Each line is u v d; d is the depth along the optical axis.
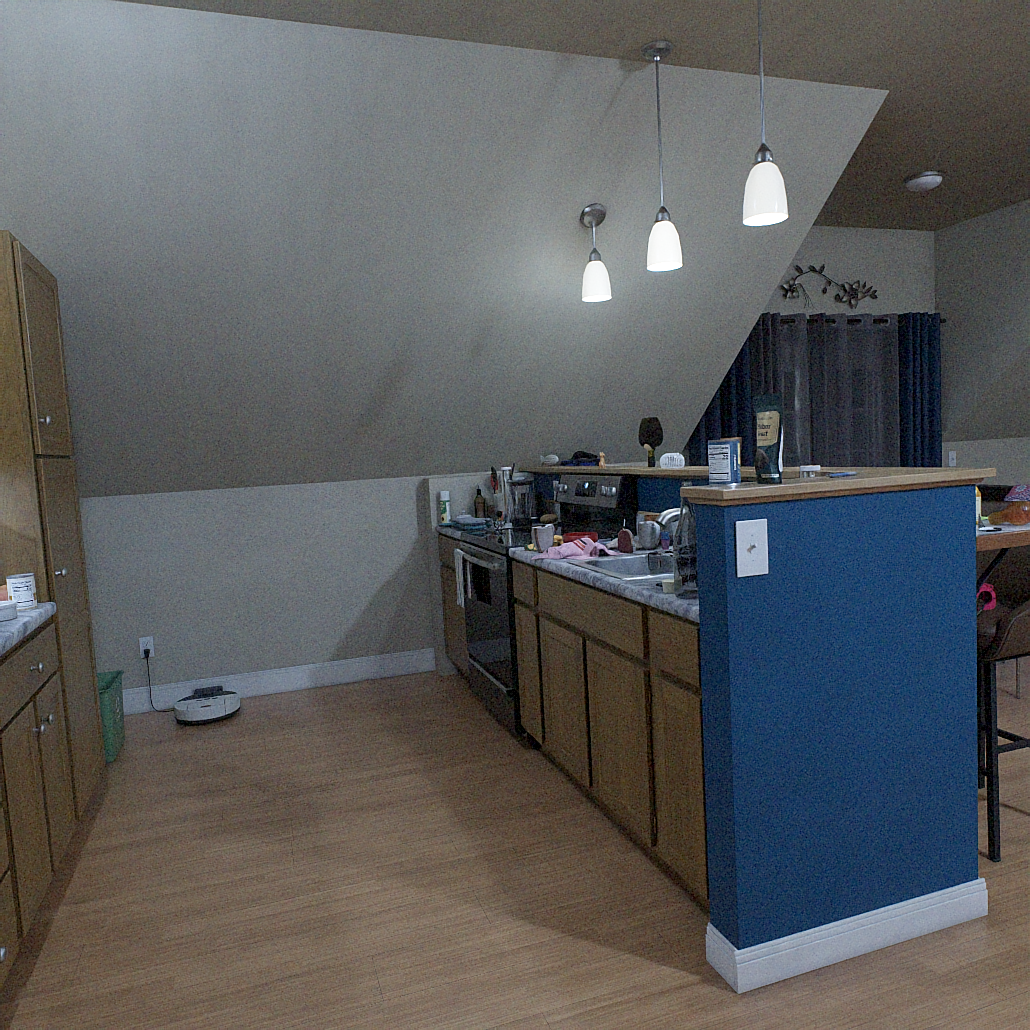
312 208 3.215
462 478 4.742
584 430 4.867
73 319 3.350
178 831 2.929
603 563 2.920
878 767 2.026
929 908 2.093
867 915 2.036
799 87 3.327
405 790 3.177
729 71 3.186
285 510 4.580
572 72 3.030
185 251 3.227
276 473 4.471
